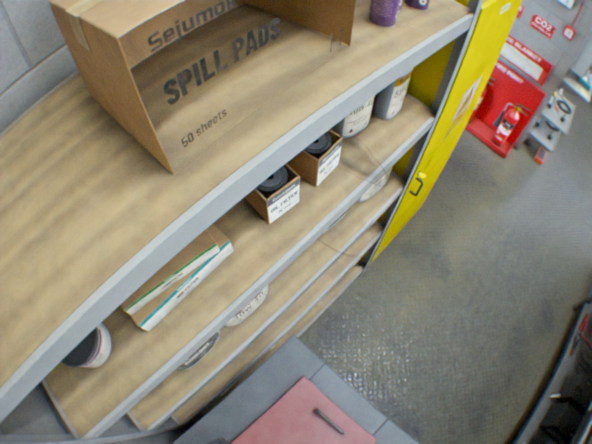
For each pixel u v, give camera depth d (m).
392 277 2.164
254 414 0.897
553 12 1.599
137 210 0.380
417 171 1.288
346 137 0.907
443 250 2.250
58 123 0.456
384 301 2.091
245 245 0.765
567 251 2.235
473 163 2.610
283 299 1.095
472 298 2.086
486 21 0.731
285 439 0.850
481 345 1.935
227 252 0.738
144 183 0.398
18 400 0.291
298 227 0.787
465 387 1.813
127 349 0.648
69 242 0.359
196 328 0.677
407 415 1.754
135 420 0.890
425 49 0.558
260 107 0.455
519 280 2.135
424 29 0.574
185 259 0.641
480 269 2.182
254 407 0.907
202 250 0.650
